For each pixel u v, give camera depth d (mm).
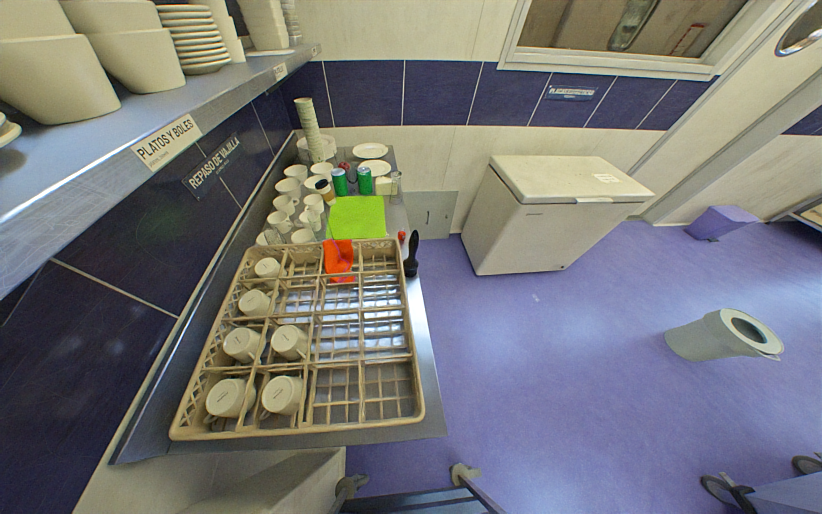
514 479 981
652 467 992
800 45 1137
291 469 740
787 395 1177
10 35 154
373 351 533
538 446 1061
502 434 1097
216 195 617
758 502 751
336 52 976
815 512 635
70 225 129
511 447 1061
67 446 279
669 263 1875
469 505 664
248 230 731
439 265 1841
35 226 114
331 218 854
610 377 1267
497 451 1052
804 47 1130
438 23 917
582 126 1336
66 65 182
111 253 351
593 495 936
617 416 1136
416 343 547
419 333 564
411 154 1440
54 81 181
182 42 329
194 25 332
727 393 1193
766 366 1288
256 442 411
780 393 1185
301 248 705
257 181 847
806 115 1327
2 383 230
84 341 308
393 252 704
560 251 1525
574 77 1112
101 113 218
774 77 1258
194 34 332
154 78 277
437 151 1433
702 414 1129
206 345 440
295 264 693
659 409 1151
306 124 900
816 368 1273
